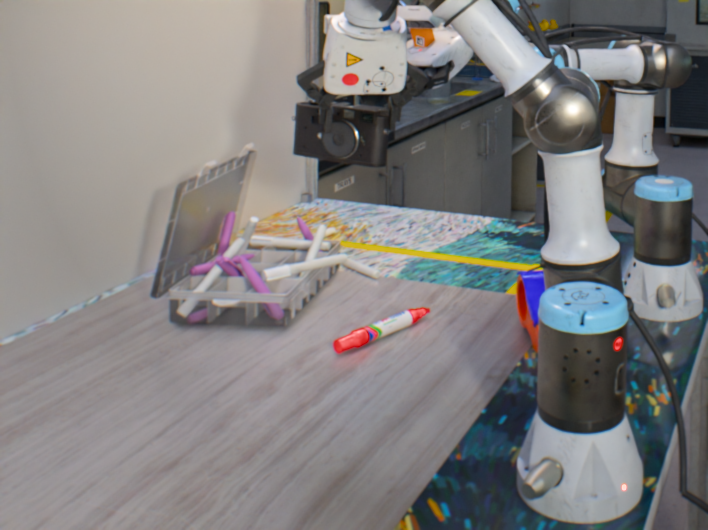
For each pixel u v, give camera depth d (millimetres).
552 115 871
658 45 1356
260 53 1757
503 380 1113
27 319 1250
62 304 1308
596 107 902
